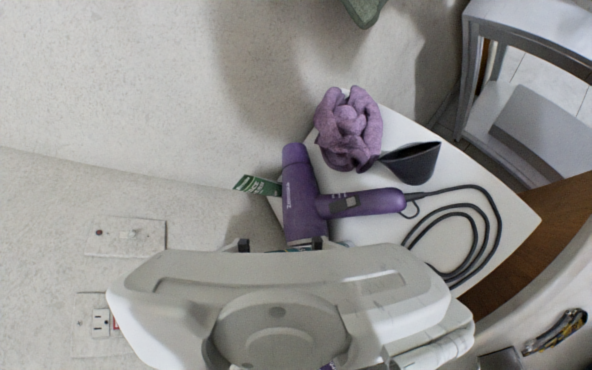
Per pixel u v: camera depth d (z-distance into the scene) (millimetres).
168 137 265
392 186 239
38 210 100
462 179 164
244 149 366
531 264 100
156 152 270
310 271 91
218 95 263
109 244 153
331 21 245
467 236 148
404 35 318
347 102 306
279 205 429
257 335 52
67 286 87
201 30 181
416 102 550
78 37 95
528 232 92
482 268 123
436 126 752
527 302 66
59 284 81
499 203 125
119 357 79
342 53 303
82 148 183
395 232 222
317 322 55
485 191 137
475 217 145
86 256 124
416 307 52
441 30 342
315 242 150
